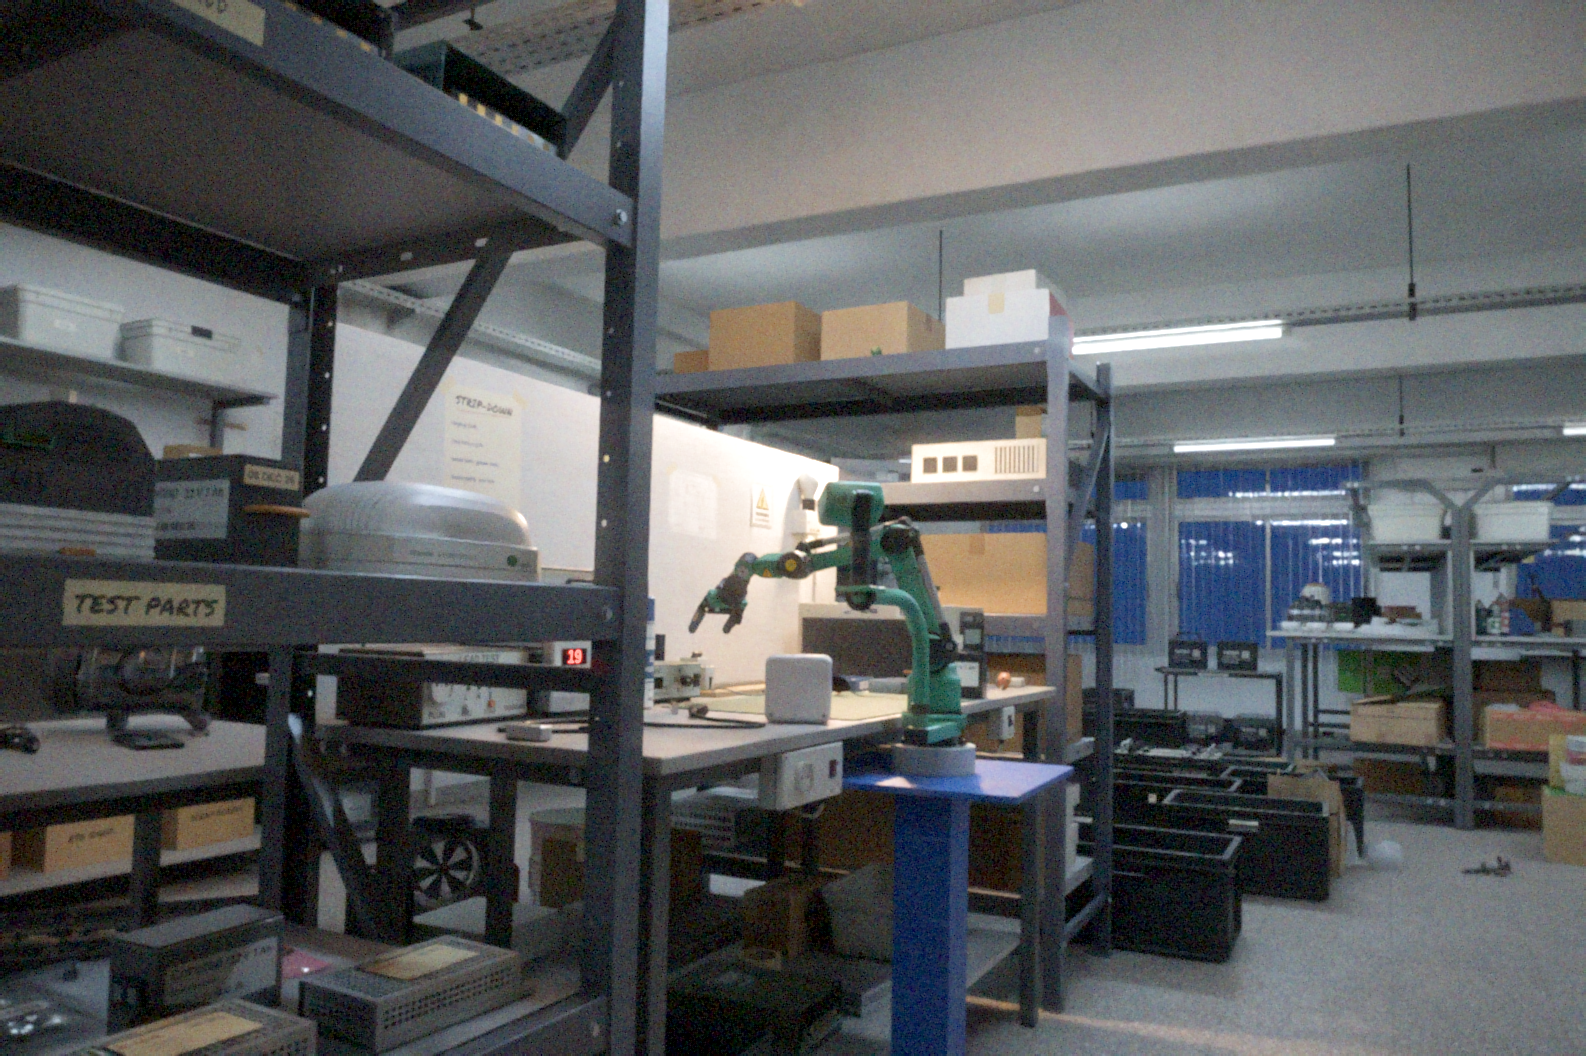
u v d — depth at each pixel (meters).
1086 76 3.769
